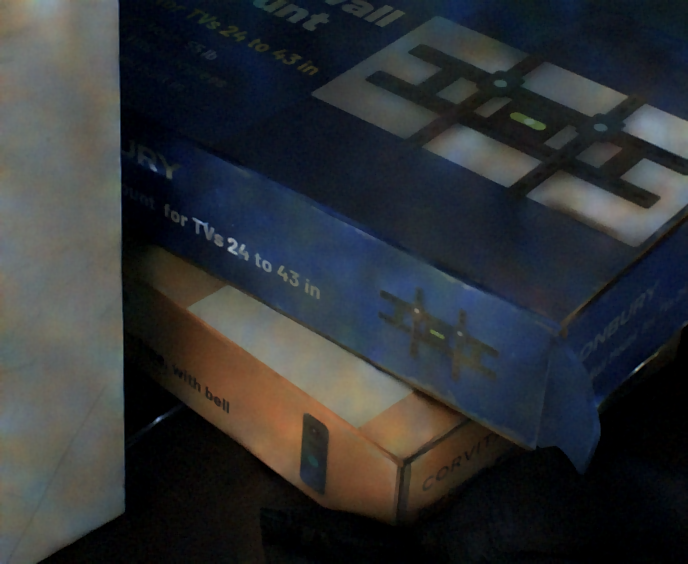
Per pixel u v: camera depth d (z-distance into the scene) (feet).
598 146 2.788
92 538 2.719
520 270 2.527
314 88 2.887
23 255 2.306
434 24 3.067
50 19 2.152
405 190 2.671
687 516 2.686
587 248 2.575
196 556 2.699
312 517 2.612
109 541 2.716
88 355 2.483
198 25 3.031
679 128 2.839
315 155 2.735
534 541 2.480
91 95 2.257
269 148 2.744
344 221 2.615
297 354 2.751
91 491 2.627
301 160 2.722
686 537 2.717
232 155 2.725
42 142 2.237
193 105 2.832
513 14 3.106
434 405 2.671
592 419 2.407
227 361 2.793
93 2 2.186
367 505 2.671
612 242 2.589
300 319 2.773
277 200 2.689
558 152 2.769
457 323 2.555
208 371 2.843
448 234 2.588
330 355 2.753
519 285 2.499
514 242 2.579
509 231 2.600
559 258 2.553
